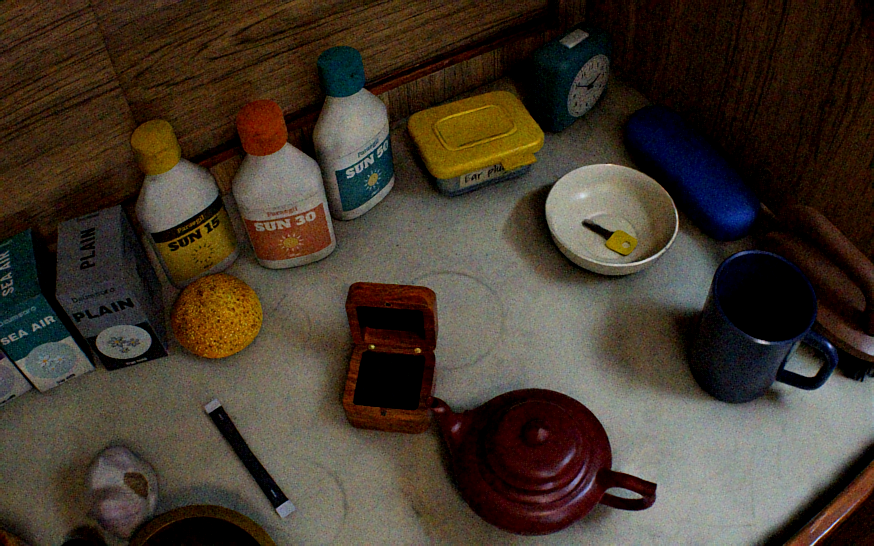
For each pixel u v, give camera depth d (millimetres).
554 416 445
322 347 574
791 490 471
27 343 511
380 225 647
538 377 547
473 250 624
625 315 576
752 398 513
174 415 541
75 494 500
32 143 534
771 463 486
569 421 444
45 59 493
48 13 470
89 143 566
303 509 492
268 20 593
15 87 493
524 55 755
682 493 480
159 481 507
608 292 590
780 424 505
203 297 564
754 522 460
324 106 577
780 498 469
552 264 611
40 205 577
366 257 626
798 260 549
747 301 536
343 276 615
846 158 521
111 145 580
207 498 498
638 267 569
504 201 656
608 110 725
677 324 567
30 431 534
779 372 493
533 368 552
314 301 601
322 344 576
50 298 510
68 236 520
